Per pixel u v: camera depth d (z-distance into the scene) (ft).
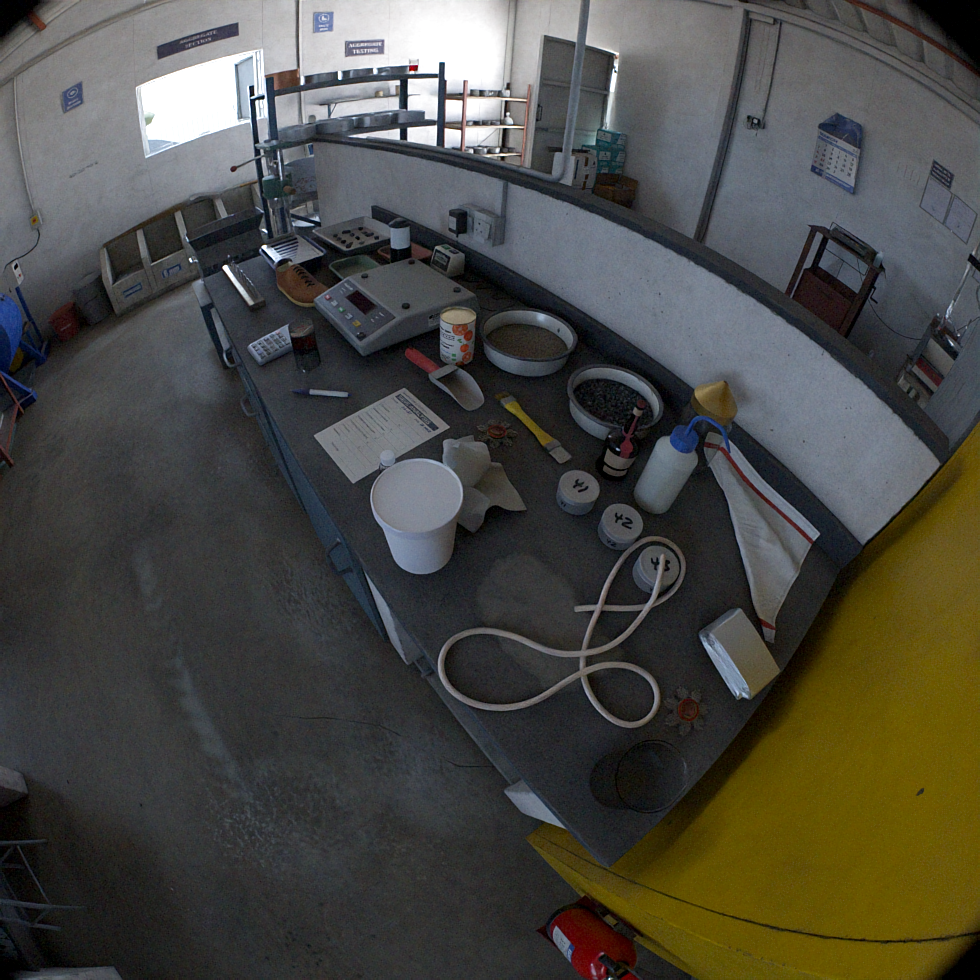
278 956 2.388
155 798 3.250
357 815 3.571
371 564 2.149
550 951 2.704
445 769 3.939
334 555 4.255
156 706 3.915
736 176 8.585
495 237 3.420
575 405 2.647
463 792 3.804
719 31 5.338
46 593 4.451
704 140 8.551
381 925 2.839
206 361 7.603
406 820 3.588
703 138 8.527
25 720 3.242
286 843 3.276
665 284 2.523
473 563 2.184
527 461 2.587
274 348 3.090
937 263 5.013
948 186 3.401
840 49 3.094
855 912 0.326
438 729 4.188
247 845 3.178
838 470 2.071
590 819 1.483
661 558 2.078
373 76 4.782
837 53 3.282
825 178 6.454
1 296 5.425
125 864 2.594
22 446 6.173
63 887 1.941
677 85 7.786
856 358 1.717
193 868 2.851
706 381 2.661
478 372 3.051
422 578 2.122
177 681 4.146
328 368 3.029
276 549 5.300
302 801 3.586
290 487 5.436
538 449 2.647
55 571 4.689
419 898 3.075
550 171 11.339
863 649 1.403
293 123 9.469
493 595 2.089
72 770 3.103
